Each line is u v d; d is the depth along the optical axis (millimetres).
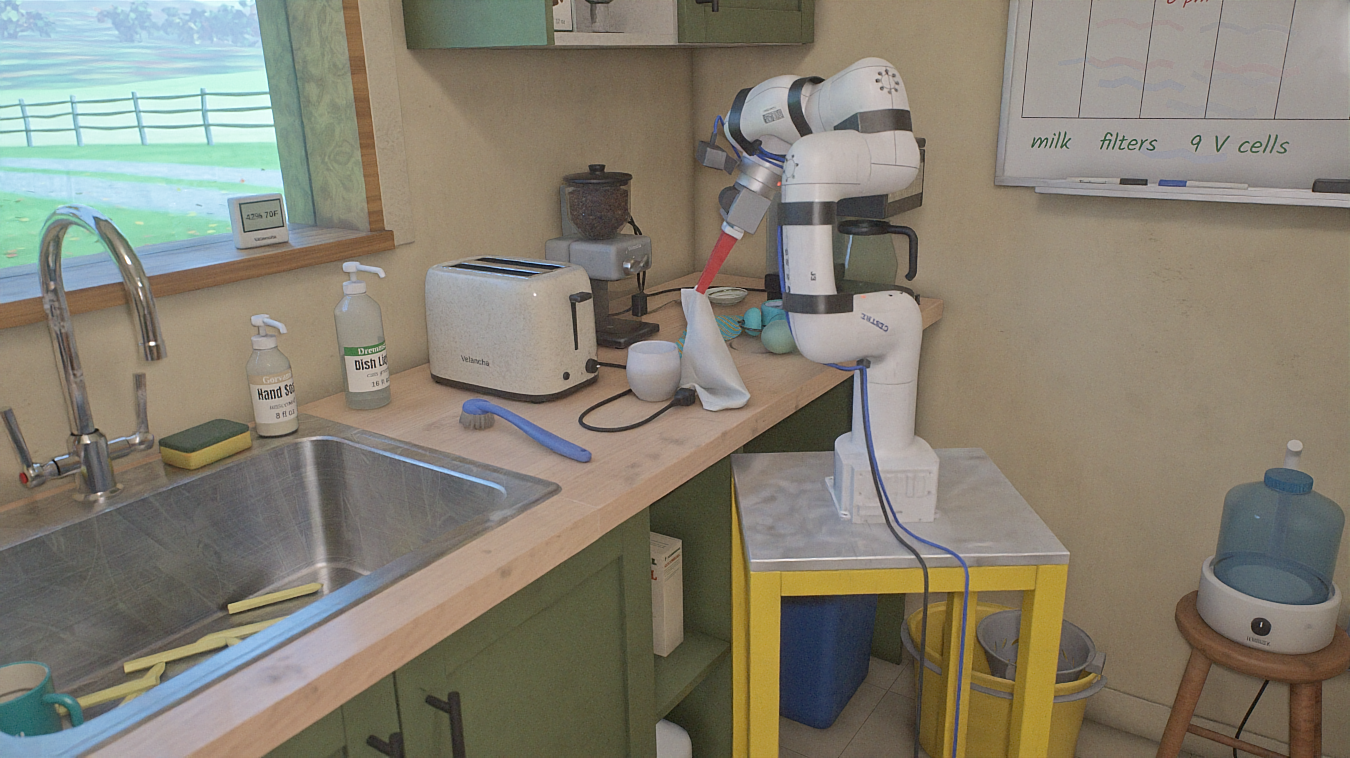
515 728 1138
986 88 1940
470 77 1726
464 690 1053
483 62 1746
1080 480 2047
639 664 1330
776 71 2177
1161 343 1888
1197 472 1916
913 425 1269
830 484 1351
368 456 1341
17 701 983
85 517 1153
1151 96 1775
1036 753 1255
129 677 1175
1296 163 1684
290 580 1382
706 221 2385
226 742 779
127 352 1305
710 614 1635
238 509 1310
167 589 1241
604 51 2018
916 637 2016
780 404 1509
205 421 1412
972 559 1167
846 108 1198
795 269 1168
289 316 1499
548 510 1144
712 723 1701
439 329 1557
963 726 1594
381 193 1597
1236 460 1872
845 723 2176
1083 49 1816
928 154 2038
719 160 1356
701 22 1727
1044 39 1847
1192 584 1979
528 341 1467
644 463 1271
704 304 1475
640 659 1330
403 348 1695
